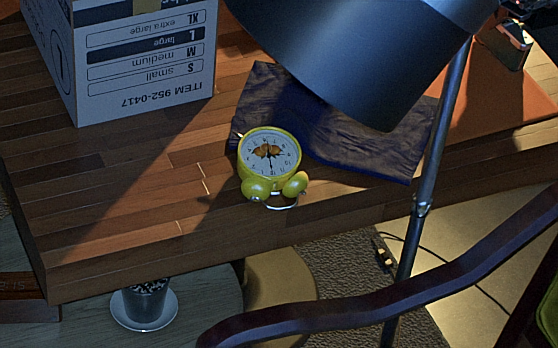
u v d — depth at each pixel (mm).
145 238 2039
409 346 2845
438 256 3028
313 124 2200
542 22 3557
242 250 2123
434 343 2851
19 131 2198
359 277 2975
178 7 2082
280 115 2161
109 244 2030
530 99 2245
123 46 2104
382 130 1653
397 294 2109
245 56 2326
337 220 2146
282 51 1571
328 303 2087
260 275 2935
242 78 2287
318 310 2070
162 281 2328
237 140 2169
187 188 2110
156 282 2324
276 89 2266
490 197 3158
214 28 2141
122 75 2150
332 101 1585
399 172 2128
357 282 2966
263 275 2936
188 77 2204
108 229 2051
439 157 1994
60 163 2148
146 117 2221
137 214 2072
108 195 2100
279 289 2913
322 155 2137
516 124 2204
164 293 2322
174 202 2090
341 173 2133
